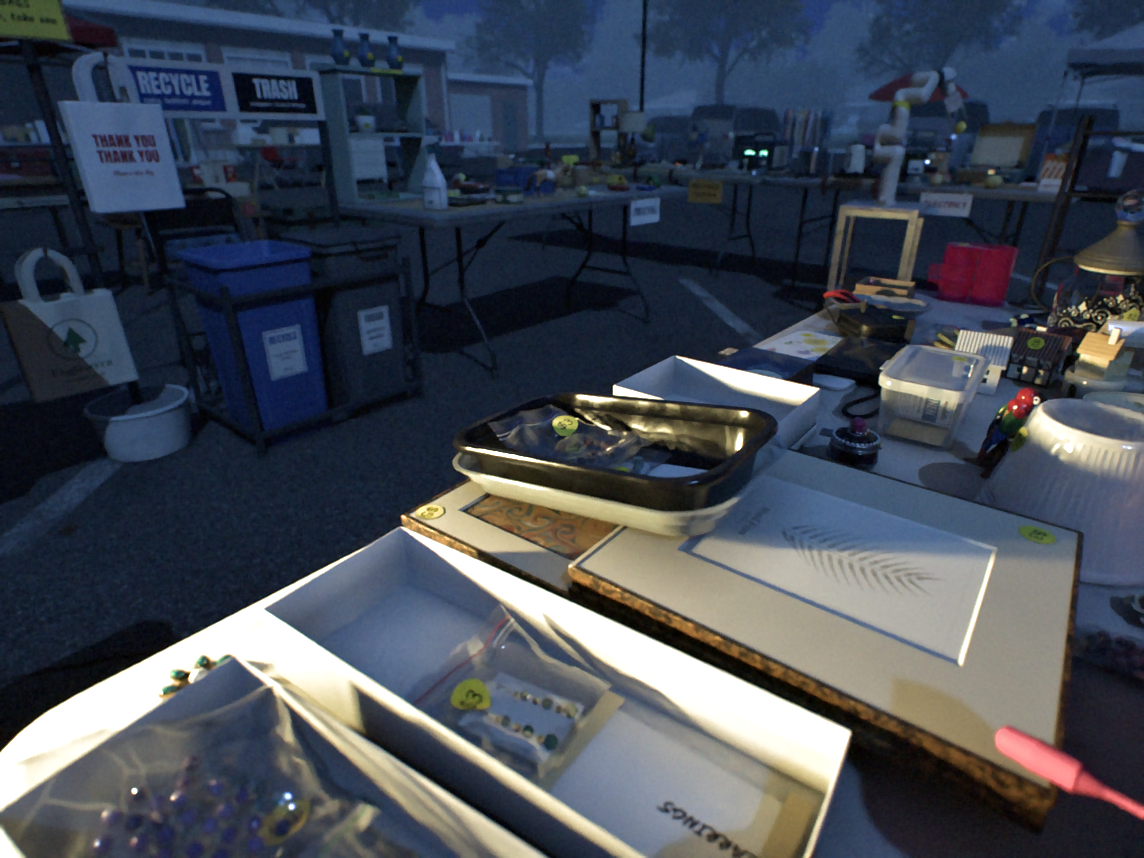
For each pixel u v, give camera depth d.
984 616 0.369
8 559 1.712
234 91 2.278
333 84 2.571
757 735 0.331
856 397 0.803
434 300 4.297
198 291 2.117
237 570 1.675
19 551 1.744
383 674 0.382
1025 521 0.459
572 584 0.414
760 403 0.731
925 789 0.325
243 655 0.405
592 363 3.167
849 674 0.329
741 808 0.306
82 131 1.865
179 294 4.400
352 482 2.093
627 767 0.326
